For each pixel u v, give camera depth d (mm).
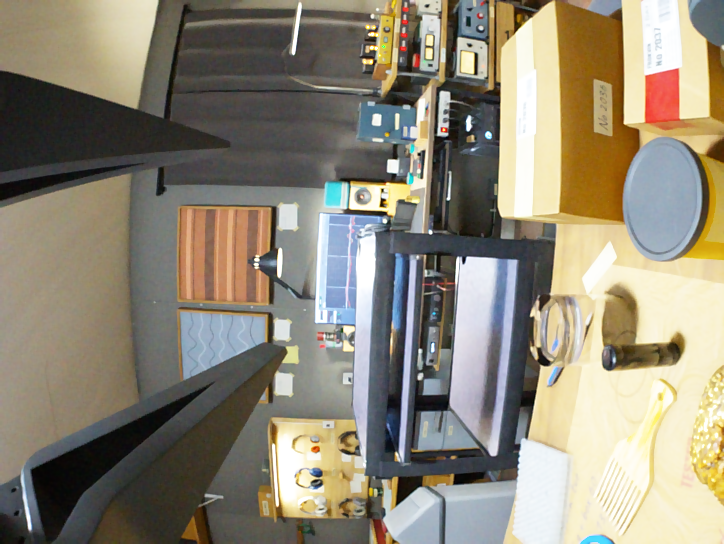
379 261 1110
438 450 2534
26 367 1343
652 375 385
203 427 81
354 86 2474
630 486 384
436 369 2196
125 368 2422
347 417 2840
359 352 1479
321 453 2820
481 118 2119
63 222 1647
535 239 2501
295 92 2444
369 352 1131
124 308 2428
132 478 66
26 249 1352
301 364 2746
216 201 2527
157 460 71
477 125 2049
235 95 2387
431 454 2278
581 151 403
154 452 73
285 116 2497
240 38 2357
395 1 1984
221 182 2478
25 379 1327
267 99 2414
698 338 324
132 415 90
